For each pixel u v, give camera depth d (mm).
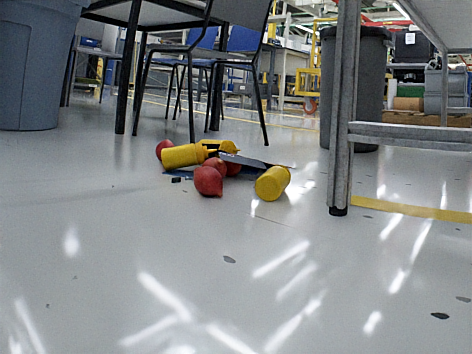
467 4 1258
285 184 742
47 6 958
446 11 1383
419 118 2875
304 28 13776
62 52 1068
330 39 1564
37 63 932
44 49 962
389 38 1605
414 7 1306
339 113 691
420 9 1382
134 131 1239
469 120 2664
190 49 1191
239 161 838
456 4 1270
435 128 587
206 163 773
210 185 658
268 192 694
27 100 887
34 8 914
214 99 1780
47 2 957
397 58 7171
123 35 7030
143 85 1282
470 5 1268
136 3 1323
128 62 1279
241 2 1379
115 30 2262
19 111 857
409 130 607
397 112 3043
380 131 633
